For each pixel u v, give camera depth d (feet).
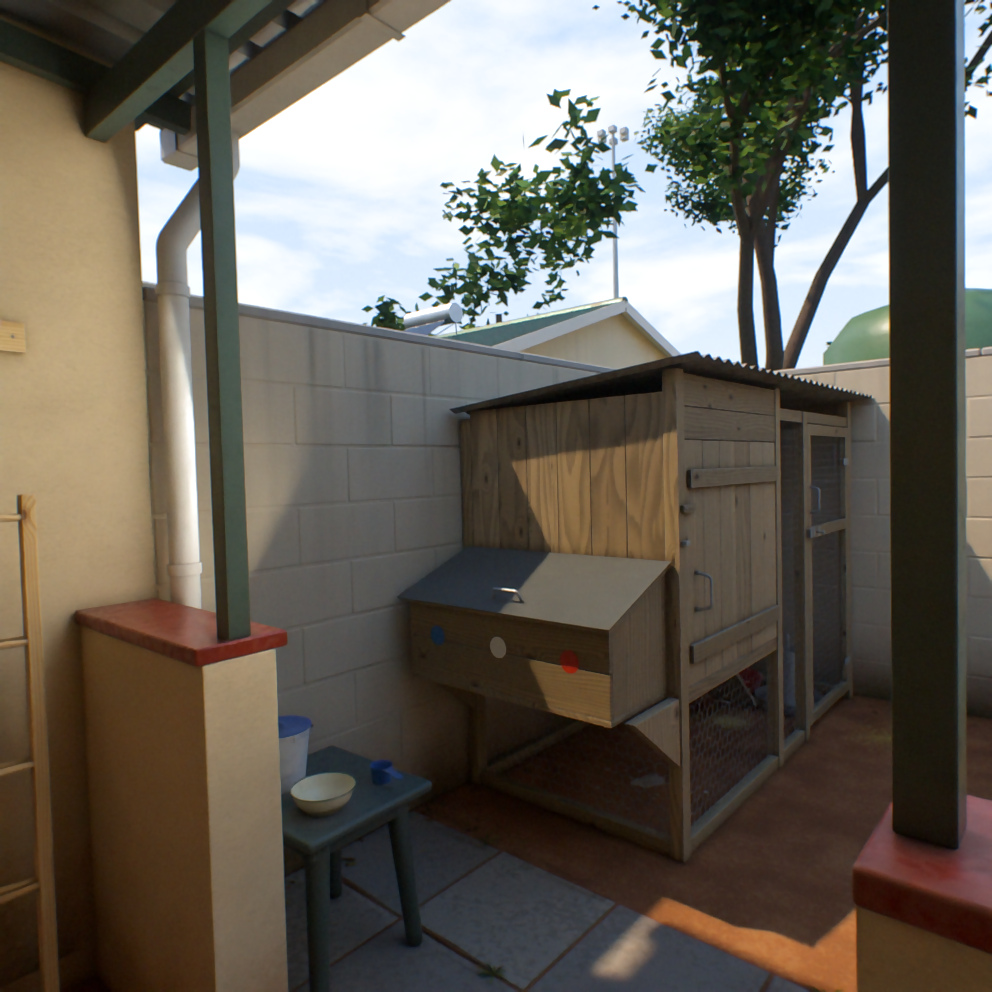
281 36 5.573
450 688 8.768
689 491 7.340
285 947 4.796
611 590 6.938
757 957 5.864
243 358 6.842
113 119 5.489
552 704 6.889
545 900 6.691
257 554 6.967
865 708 11.643
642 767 9.597
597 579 7.239
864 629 12.200
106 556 5.900
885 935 1.834
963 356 1.935
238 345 4.571
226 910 4.470
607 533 7.711
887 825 2.039
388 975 5.750
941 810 1.917
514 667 7.195
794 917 6.365
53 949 5.078
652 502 7.327
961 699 1.928
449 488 9.024
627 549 7.566
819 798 8.590
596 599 6.848
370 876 7.165
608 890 6.841
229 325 4.523
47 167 5.559
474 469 8.991
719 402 7.909
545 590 7.319
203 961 4.508
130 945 5.325
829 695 11.284
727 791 8.834
